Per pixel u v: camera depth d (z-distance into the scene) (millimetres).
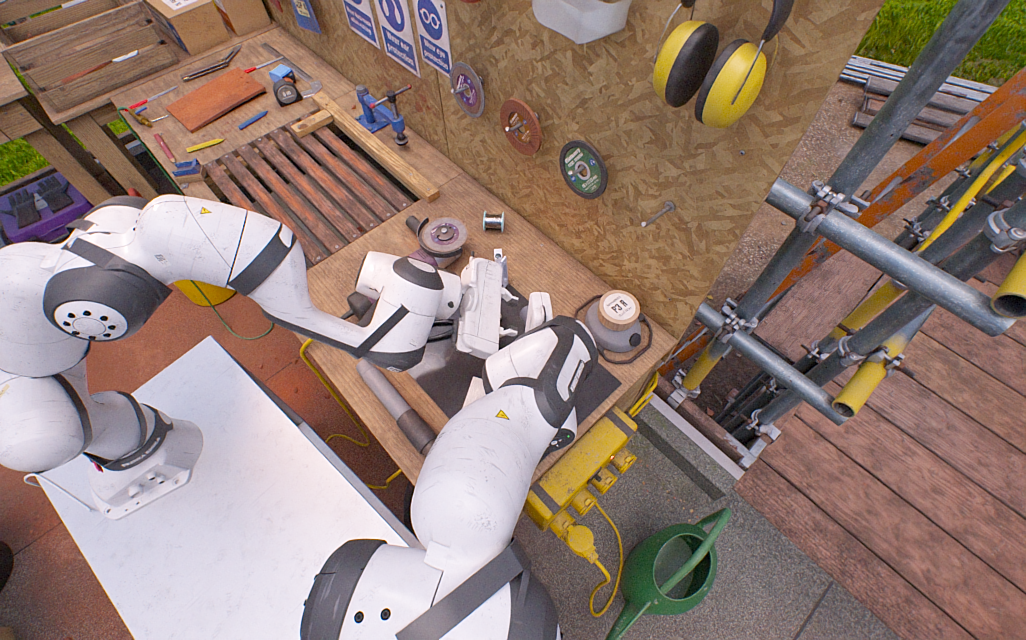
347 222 1270
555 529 1107
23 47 1386
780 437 1758
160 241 583
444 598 377
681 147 760
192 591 917
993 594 1493
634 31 701
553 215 1156
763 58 538
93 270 561
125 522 983
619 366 1041
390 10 1153
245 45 1718
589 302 1123
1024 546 1561
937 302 789
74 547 1604
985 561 1543
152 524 980
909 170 1702
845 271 2140
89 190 1844
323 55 1645
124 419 867
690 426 1628
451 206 1294
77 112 1542
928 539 1576
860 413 1800
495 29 921
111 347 2000
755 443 1562
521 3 833
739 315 1228
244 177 1364
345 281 1170
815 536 1586
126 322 588
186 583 924
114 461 909
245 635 879
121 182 1775
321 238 1242
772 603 1492
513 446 474
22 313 604
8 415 698
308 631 378
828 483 1672
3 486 1713
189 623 890
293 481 1020
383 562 405
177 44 1729
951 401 1819
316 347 1077
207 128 1481
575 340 681
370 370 1005
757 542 1581
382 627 369
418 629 365
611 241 1044
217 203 630
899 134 750
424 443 913
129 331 598
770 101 615
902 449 1729
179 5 1616
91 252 574
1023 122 1563
